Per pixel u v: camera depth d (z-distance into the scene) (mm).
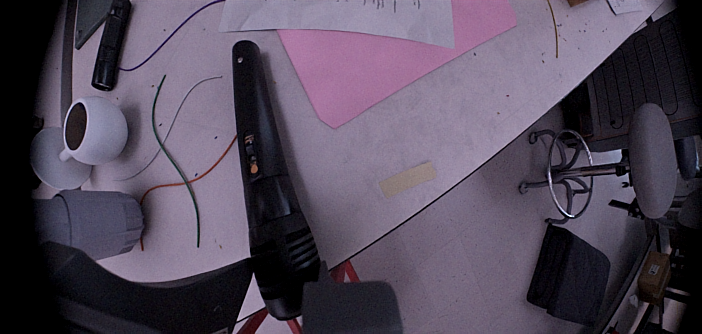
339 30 179
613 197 1157
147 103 159
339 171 172
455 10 195
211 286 80
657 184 404
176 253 151
